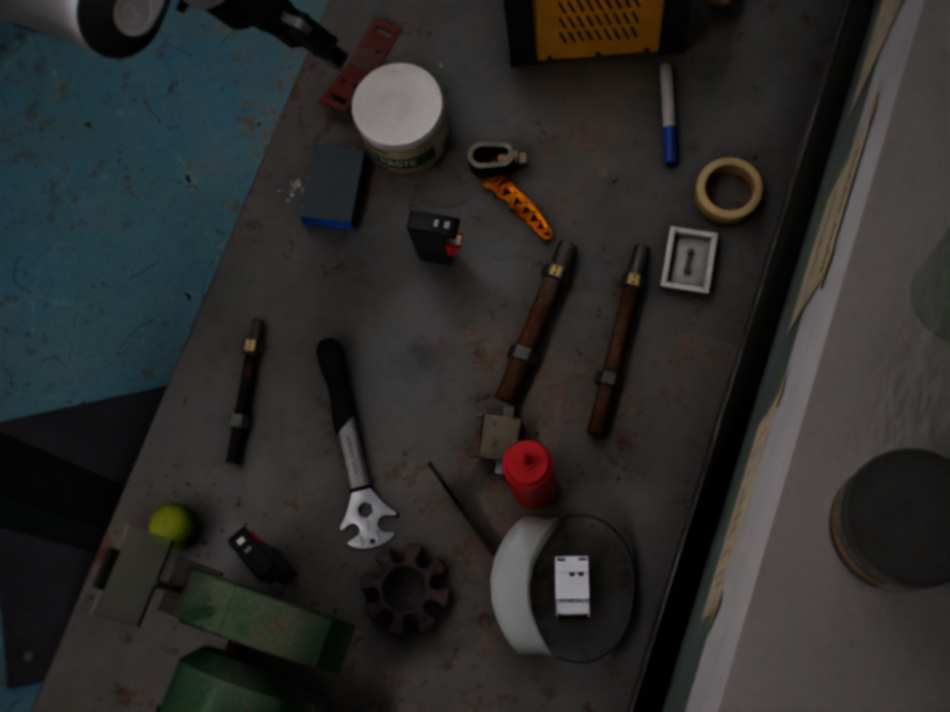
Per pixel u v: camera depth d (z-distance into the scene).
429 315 1.446
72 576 2.285
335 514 1.392
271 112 2.524
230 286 1.478
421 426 1.411
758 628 0.769
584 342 1.421
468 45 1.538
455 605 1.352
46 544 2.306
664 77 1.486
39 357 2.423
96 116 2.558
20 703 2.242
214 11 1.178
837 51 2.061
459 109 1.515
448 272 1.459
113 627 1.379
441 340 1.436
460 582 1.359
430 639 1.345
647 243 1.447
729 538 1.077
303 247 1.484
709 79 1.497
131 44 1.076
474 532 1.372
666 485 1.368
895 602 0.766
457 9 1.553
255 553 1.278
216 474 1.416
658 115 1.490
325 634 1.173
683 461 1.373
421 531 1.378
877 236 0.831
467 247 1.465
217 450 1.424
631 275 1.409
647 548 1.351
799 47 1.498
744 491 1.075
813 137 1.941
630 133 1.487
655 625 1.248
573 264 1.448
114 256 2.468
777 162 1.460
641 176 1.470
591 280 1.440
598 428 1.368
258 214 1.501
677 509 1.359
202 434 1.431
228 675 1.158
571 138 1.492
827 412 0.802
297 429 1.423
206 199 2.484
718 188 1.457
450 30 1.546
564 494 1.375
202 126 2.530
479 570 1.360
